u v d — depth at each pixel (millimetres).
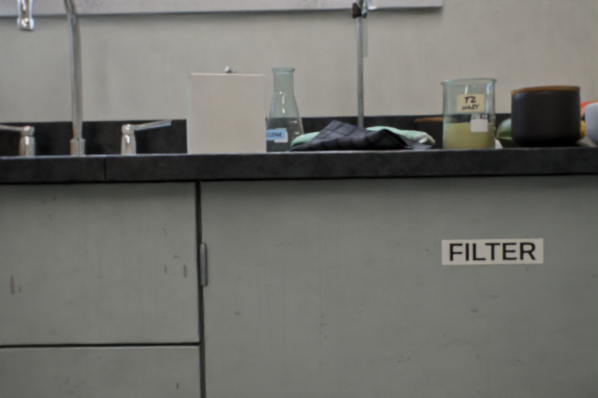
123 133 1309
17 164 773
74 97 1309
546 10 1365
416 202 797
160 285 808
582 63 1369
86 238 807
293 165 767
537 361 804
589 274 798
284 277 804
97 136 1373
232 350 810
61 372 815
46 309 812
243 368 811
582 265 798
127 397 815
